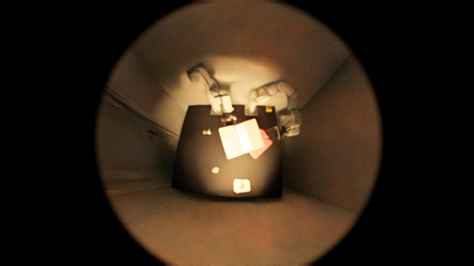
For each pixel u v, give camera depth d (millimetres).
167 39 375
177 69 666
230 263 180
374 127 251
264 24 337
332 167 617
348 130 474
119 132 535
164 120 979
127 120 614
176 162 939
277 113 1375
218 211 612
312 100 914
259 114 1113
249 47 511
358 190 315
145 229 221
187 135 1041
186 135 1041
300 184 1077
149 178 887
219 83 879
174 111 1154
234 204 770
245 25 357
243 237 342
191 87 919
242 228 421
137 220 246
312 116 938
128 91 449
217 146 993
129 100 474
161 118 924
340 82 484
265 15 278
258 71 717
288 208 645
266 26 348
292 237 299
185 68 671
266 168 911
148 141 935
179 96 1054
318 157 822
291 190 1185
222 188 856
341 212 355
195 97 1094
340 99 525
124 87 400
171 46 440
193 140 1019
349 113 453
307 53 458
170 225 331
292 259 166
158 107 853
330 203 536
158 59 514
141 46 338
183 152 975
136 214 284
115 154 487
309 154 980
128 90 446
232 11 269
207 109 1151
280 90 682
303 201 740
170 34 346
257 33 403
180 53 519
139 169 772
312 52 435
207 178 887
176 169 913
